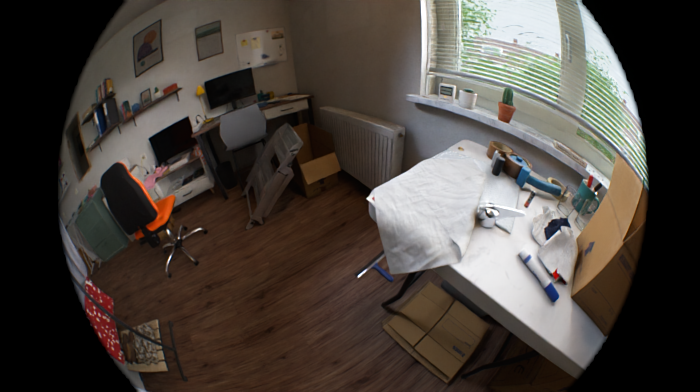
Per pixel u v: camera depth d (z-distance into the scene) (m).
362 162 1.274
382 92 1.005
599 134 0.172
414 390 0.411
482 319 0.624
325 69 1.354
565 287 0.133
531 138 0.419
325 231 1.216
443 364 0.458
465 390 0.334
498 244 0.256
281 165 1.089
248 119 1.263
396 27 0.686
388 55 0.829
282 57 1.648
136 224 0.527
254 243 1.131
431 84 0.826
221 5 0.842
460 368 0.447
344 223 1.268
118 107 0.562
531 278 0.183
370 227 1.227
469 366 0.439
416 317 0.685
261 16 1.208
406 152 1.070
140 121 0.886
